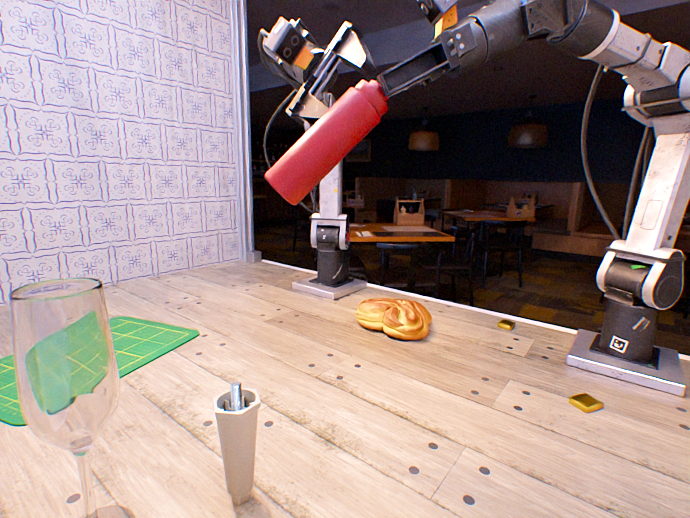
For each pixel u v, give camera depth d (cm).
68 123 87.4
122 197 98.9
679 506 34.7
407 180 917.4
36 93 82.1
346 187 1056.0
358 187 783.8
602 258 529.6
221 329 72.3
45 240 87.1
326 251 95.2
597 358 59.7
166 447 40.9
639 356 58.3
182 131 109.1
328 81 56.3
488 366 60.0
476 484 36.7
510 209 431.4
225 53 116.4
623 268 59.4
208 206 119.2
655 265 54.9
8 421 44.2
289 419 46.0
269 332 71.3
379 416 46.9
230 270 116.9
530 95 633.3
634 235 58.7
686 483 37.4
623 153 651.5
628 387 54.7
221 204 122.9
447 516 33.2
